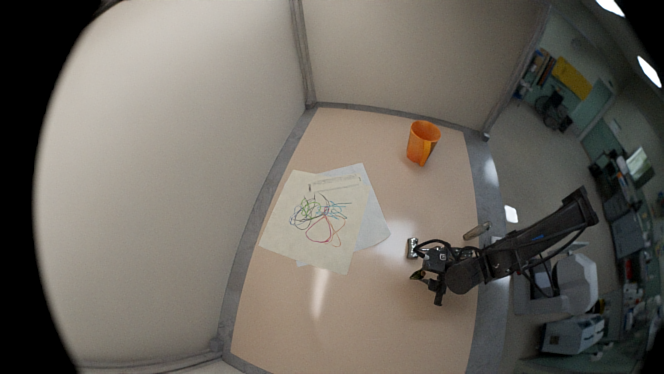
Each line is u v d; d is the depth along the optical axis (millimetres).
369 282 531
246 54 370
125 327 101
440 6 373
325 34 572
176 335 248
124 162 139
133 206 174
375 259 563
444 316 477
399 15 454
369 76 749
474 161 756
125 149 135
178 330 261
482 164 751
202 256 394
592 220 159
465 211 638
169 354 199
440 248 544
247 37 336
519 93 2706
